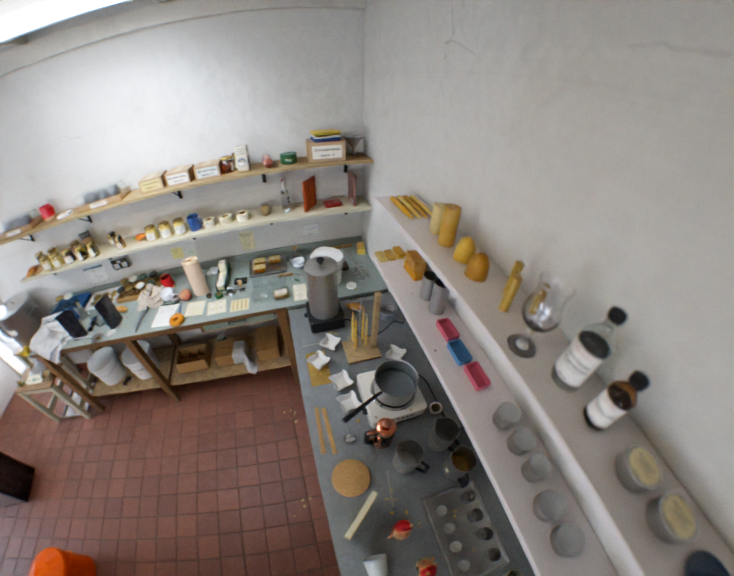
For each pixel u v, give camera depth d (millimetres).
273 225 1954
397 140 1226
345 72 1370
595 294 467
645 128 289
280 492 1653
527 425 698
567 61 371
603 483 319
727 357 230
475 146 735
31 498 1344
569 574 400
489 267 765
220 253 1984
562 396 450
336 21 1157
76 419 1912
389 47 1027
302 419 2067
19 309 1426
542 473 549
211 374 2132
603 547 423
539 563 433
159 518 1441
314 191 1767
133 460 1723
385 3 923
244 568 1277
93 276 1760
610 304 435
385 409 1113
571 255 512
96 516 1367
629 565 234
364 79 1408
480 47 568
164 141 1364
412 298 1119
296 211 1763
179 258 1910
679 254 289
